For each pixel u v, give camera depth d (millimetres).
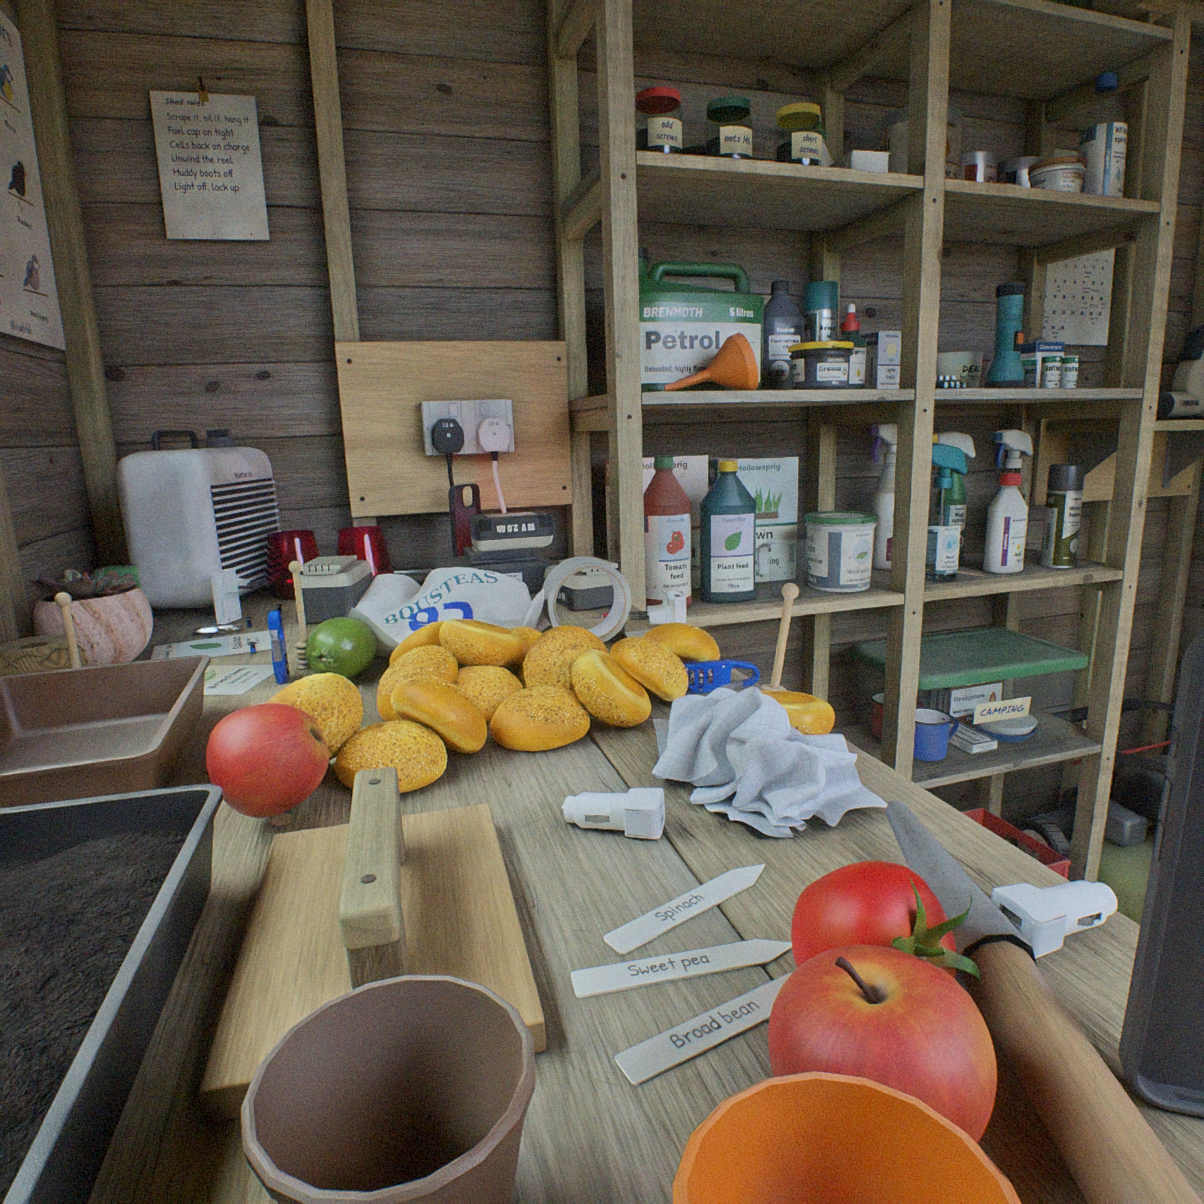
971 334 1604
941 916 280
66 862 348
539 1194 227
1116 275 1675
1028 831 1803
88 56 1068
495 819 459
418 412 1254
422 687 520
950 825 433
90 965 281
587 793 445
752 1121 184
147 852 361
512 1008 214
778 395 1151
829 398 1178
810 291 1364
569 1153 241
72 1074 208
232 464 1052
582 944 343
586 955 336
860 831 431
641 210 1241
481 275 1293
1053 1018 251
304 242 1204
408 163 1224
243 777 419
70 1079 206
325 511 1297
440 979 227
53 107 1034
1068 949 326
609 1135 247
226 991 318
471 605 926
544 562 1101
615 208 1022
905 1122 179
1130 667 1953
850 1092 186
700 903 368
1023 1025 253
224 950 344
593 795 442
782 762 443
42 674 610
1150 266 1324
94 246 1120
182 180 1125
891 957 238
